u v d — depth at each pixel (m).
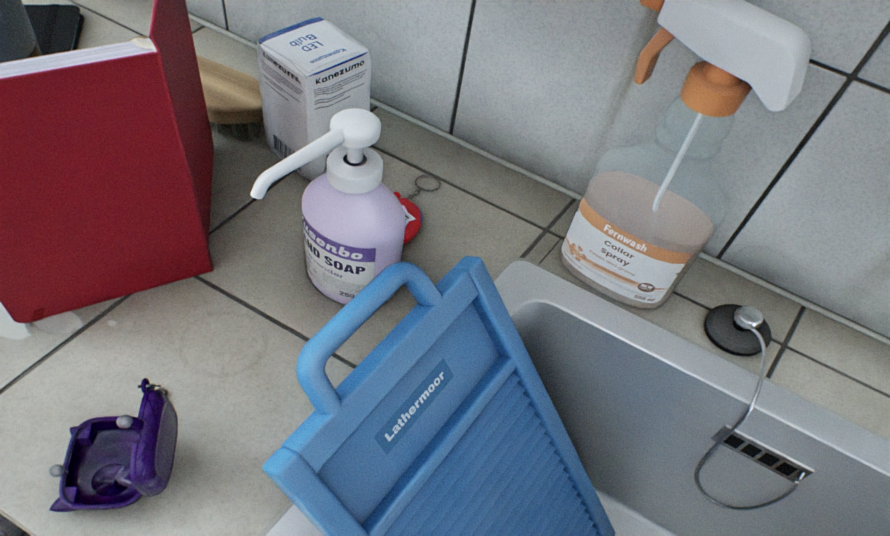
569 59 0.549
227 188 0.610
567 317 0.573
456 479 0.513
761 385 0.535
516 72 0.583
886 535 0.556
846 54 0.444
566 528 0.642
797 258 0.571
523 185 0.648
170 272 0.537
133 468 0.394
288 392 0.503
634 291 0.558
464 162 0.658
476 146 0.667
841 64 0.450
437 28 0.593
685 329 0.570
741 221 0.574
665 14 0.406
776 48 0.384
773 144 0.512
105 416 0.479
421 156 0.657
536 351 0.626
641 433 0.630
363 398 0.434
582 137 0.595
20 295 0.489
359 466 0.453
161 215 0.486
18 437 0.465
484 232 0.610
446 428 0.504
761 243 0.579
